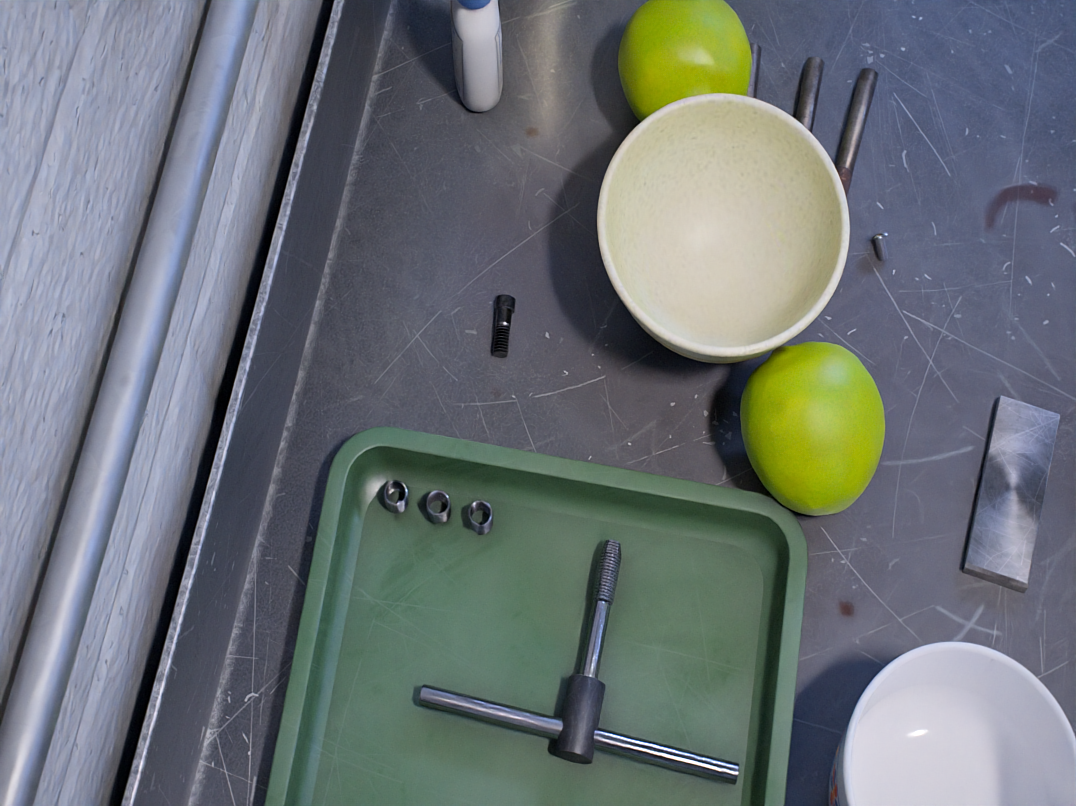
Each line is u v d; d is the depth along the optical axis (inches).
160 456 30.93
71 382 25.79
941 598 35.56
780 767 33.62
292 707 33.96
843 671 35.09
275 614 35.44
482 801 34.12
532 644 35.09
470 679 34.86
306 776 34.19
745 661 34.99
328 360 37.16
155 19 26.67
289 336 35.60
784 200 36.69
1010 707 33.36
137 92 26.43
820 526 36.03
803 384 34.13
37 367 24.38
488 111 39.02
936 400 36.89
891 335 37.35
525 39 39.59
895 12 39.81
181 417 31.65
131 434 26.10
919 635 35.32
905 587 35.63
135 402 26.18
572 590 35.43
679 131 36.29
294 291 35.36
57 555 25.39
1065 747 31.96
